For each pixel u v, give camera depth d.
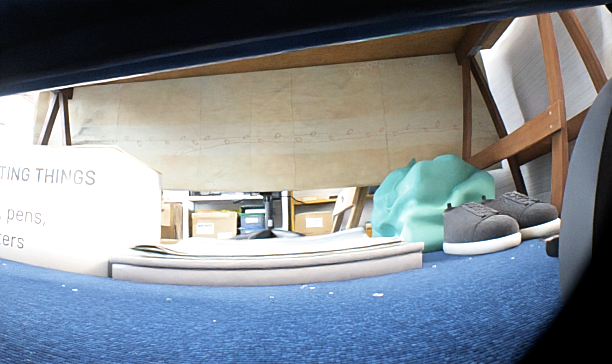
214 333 0.253
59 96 1.548
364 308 0.292
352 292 0.393
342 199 1.620
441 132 1.239
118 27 0.179
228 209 3.467
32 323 0.227
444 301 0.243
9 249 0.663
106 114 1.599
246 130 1.433
